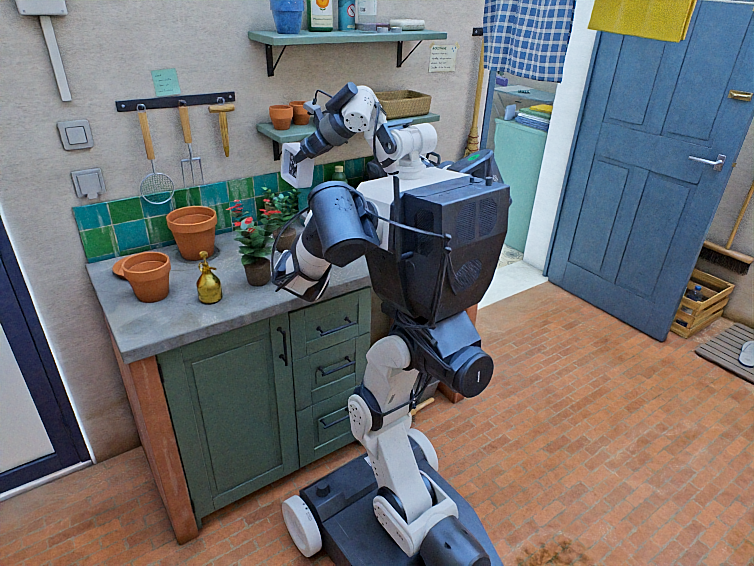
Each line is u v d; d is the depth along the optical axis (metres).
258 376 1.663
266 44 1.734
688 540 1.872
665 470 2.142
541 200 3.446
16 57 1.378
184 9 1.554
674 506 1.993
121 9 1.464
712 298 2.898
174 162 1.734
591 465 2.151
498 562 1.603
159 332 1.398
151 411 1.476
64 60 1.440
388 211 1.056
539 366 2.699
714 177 2.454
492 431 2.296
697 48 2.369
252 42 1.709
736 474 2.136
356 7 1.863
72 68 1.459
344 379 1.910
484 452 2.192
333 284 1.647
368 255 1.185
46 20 1.368
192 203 1.822
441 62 2.186
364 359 1.926
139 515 1.885
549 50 1.693
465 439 2.251
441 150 2.408
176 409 1.531
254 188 1.935
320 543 1.700
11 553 1.748
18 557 1.737
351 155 2.131
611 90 2.763
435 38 1.880
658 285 2.841
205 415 1.607
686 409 2.458
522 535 1.867
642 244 2.848
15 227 1.549
